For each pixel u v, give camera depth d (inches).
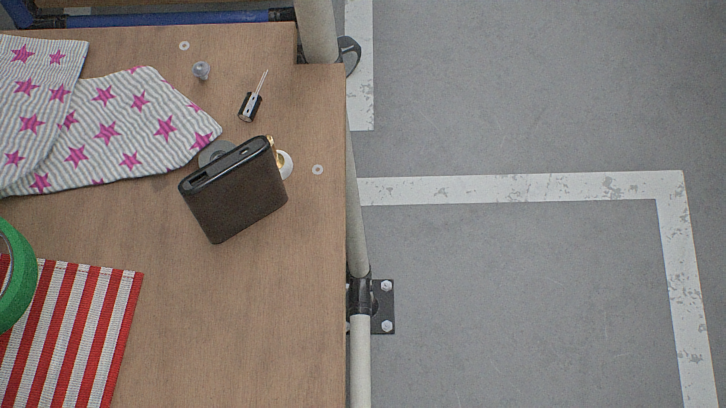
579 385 54.01
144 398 24.24
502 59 62.65
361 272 48.24
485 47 63.07
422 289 56.70
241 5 65.34
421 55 63.07
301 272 25.37
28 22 54.16
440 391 54.26
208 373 24.42
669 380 53.88
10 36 28.58
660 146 59.62
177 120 26.54
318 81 27.66
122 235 26.05
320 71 27.79
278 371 24.35
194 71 27.32
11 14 53.06
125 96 27.28
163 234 26.00
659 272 56.40
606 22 63.37
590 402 53.61
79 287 25.35
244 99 27.06
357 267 47.35
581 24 63.41
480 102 61.47
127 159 26.66
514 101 61.38
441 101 61.64
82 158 26.82
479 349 55.11
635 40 62.72
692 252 56.76
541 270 56.81
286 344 24.62
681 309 55.43
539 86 61.72
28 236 26.17
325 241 25.69
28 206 26.53
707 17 63.14
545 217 58.12
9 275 24.52
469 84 62.03
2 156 26.41
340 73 27.73
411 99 61.80
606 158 59.48
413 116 61.31
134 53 28.34
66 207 26.46
